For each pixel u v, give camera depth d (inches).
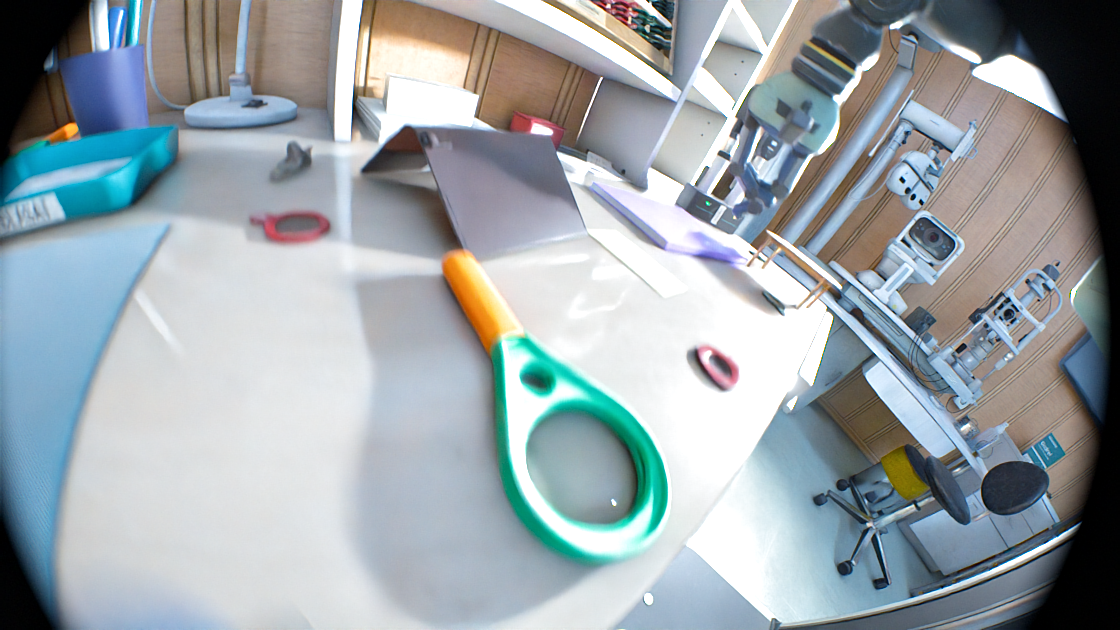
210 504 2.20
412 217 7.59
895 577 34.54
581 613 2.79
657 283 9.60
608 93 22.20
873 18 4.30
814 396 54.56
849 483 46.02
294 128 10.41
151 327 3.03
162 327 3.12
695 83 17.50
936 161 33.11
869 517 37.30
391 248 6.33
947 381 33.52
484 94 19.36
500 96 20.03
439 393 4.27
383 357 4.35
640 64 14.61
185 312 3.45
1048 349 23.62
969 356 32.01
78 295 2.49
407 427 3.74
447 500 3.28
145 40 5.97
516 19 11.53
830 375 51.42
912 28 22.11
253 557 2.10
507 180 7.97
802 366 9.88
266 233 5.16
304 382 3.60
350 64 8.49
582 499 3.82
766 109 8.46
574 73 21.35
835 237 59.93
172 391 2.70
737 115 17.88
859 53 5.27
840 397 65.07
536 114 22.65
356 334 4.46
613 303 7.74
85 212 3.27
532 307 6.46
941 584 27.62
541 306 6.59
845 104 48.75
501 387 4.18
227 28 8.36
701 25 14.86
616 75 18.24
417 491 3.23
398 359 4.42
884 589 32.29
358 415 3.60
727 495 39.32
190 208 4.97
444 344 4.94
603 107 22.99
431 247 6.85
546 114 23.08
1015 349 23.44
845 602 29.74
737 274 14.72
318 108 13.87
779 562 33.07
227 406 2.94
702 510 4.21
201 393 2.88
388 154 7.80
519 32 14.65
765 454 48.23
